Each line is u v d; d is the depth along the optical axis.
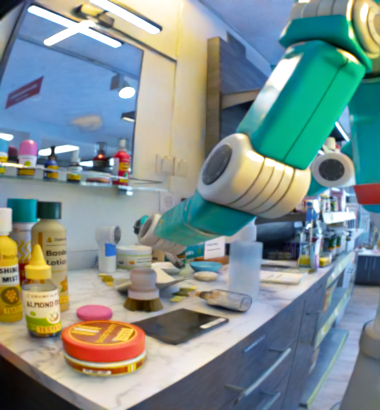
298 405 0.926
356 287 3.322
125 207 0.994
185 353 0.335
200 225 0.321
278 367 0.599
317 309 0.865
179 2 1.198
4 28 0.599
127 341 0.284
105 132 0.893
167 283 0.573
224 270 0.887
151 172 1.092
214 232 0.328
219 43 1.267
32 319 0.337
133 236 1.022
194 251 1.064
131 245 1.014
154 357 0.321
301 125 0.255
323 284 0.897
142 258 0.871
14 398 0.318
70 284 0.648
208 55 1.290
